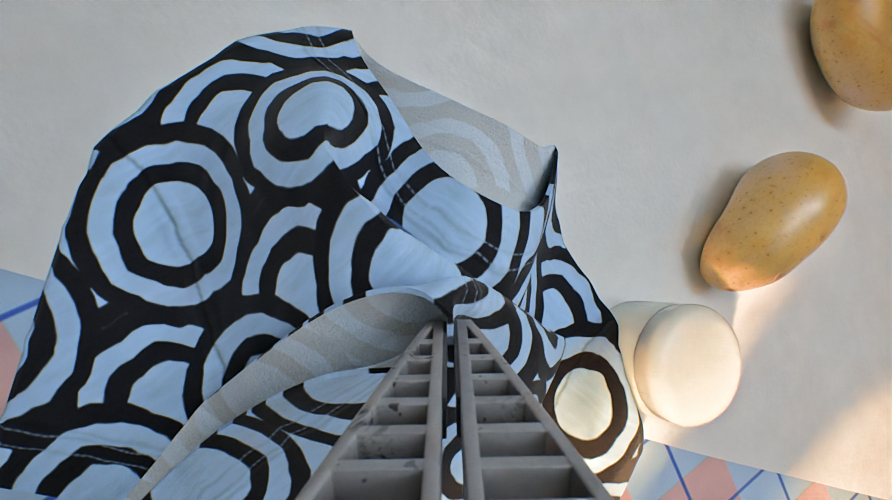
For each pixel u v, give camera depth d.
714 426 0.337
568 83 0.302
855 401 0.389
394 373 0.129
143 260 0.219
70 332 0.210
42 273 0.210
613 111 0.313
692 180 0.335
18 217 0.207
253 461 0.211
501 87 0.287
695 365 0.258
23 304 0.208
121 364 0.216
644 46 0.323
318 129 0.184
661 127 0.327
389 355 0.194
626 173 0.316
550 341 0.227
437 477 0.089
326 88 0.204
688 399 0.256
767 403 0.355
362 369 0.174
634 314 0.280
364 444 0.103
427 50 0.272
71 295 0.210
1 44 0.206
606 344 0.277
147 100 0.223
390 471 0.091
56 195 0.212
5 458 0.202
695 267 0.334
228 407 0.211
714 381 0.262
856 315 0.391
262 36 0.238
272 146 0.198
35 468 0.204
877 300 0.400
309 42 0.239
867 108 0.359
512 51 0.290
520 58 0.291
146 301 0.219
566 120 0.301
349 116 0.202
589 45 0.308
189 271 0.221
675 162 0.330
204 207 0.220
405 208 0.213
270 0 0.244
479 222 0.206
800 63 0.374
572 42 0.304
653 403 0.256
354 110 0.207
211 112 0.221
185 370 0.220
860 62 0.340
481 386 0.126
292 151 0.190
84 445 0.209
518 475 0.092
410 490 0.093
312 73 0.221
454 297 0.158
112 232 0.215
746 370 0.349
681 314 0.258
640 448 0.275
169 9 0.228
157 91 0.224
